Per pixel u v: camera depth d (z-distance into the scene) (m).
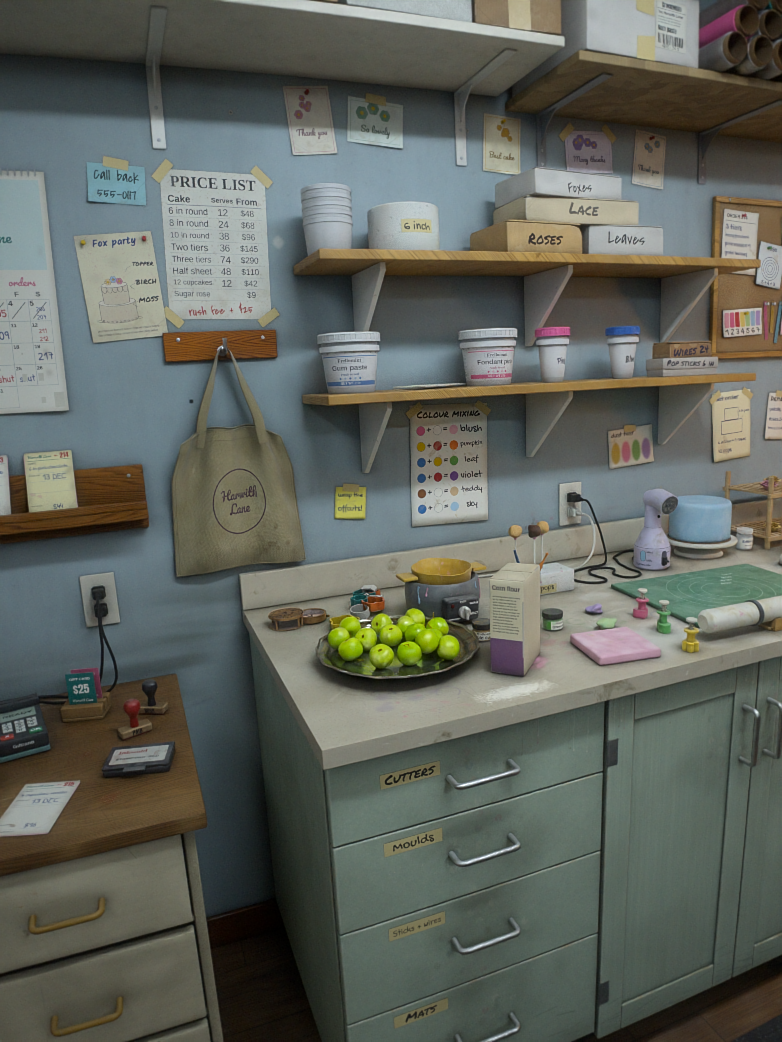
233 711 1.677
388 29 1.287
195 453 1.514
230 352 1.483
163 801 1.095
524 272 1.674
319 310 1.584
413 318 1.666
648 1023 1.486
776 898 1.479
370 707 1.121
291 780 1.323
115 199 1.396
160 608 1.573
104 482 1.465
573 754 1.199
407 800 1.095
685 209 1.885
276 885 1.733
